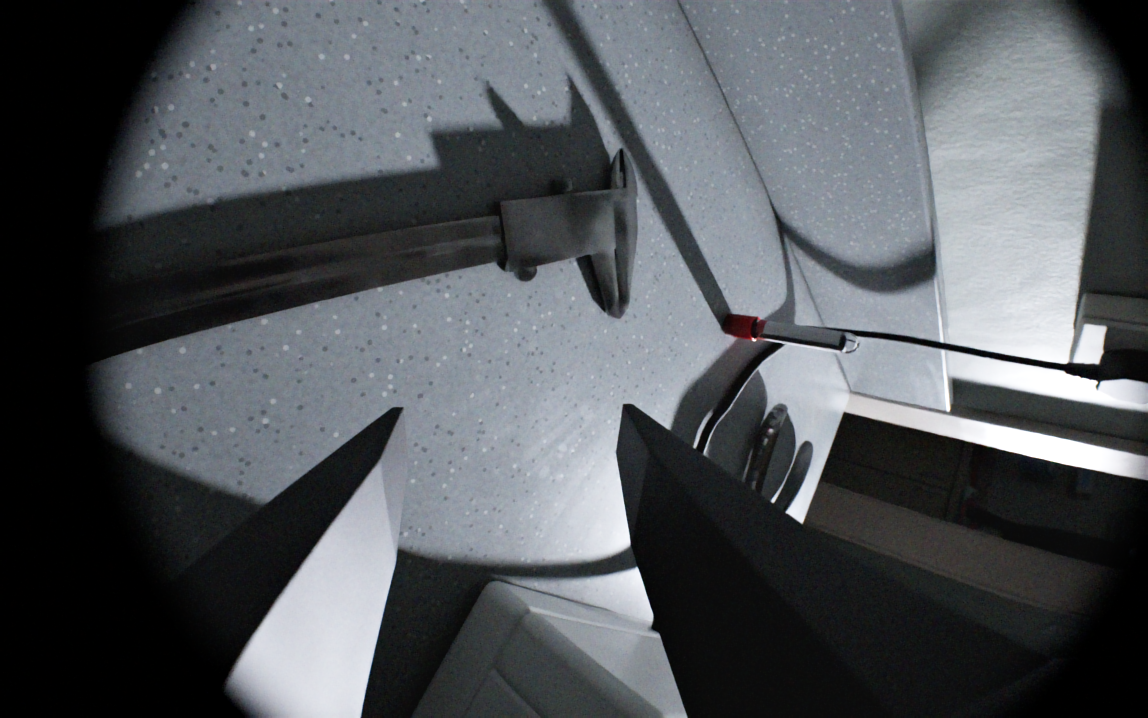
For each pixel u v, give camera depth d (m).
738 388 0.320
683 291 0.270
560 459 0.218
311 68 0.126
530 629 0.164
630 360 0.245
